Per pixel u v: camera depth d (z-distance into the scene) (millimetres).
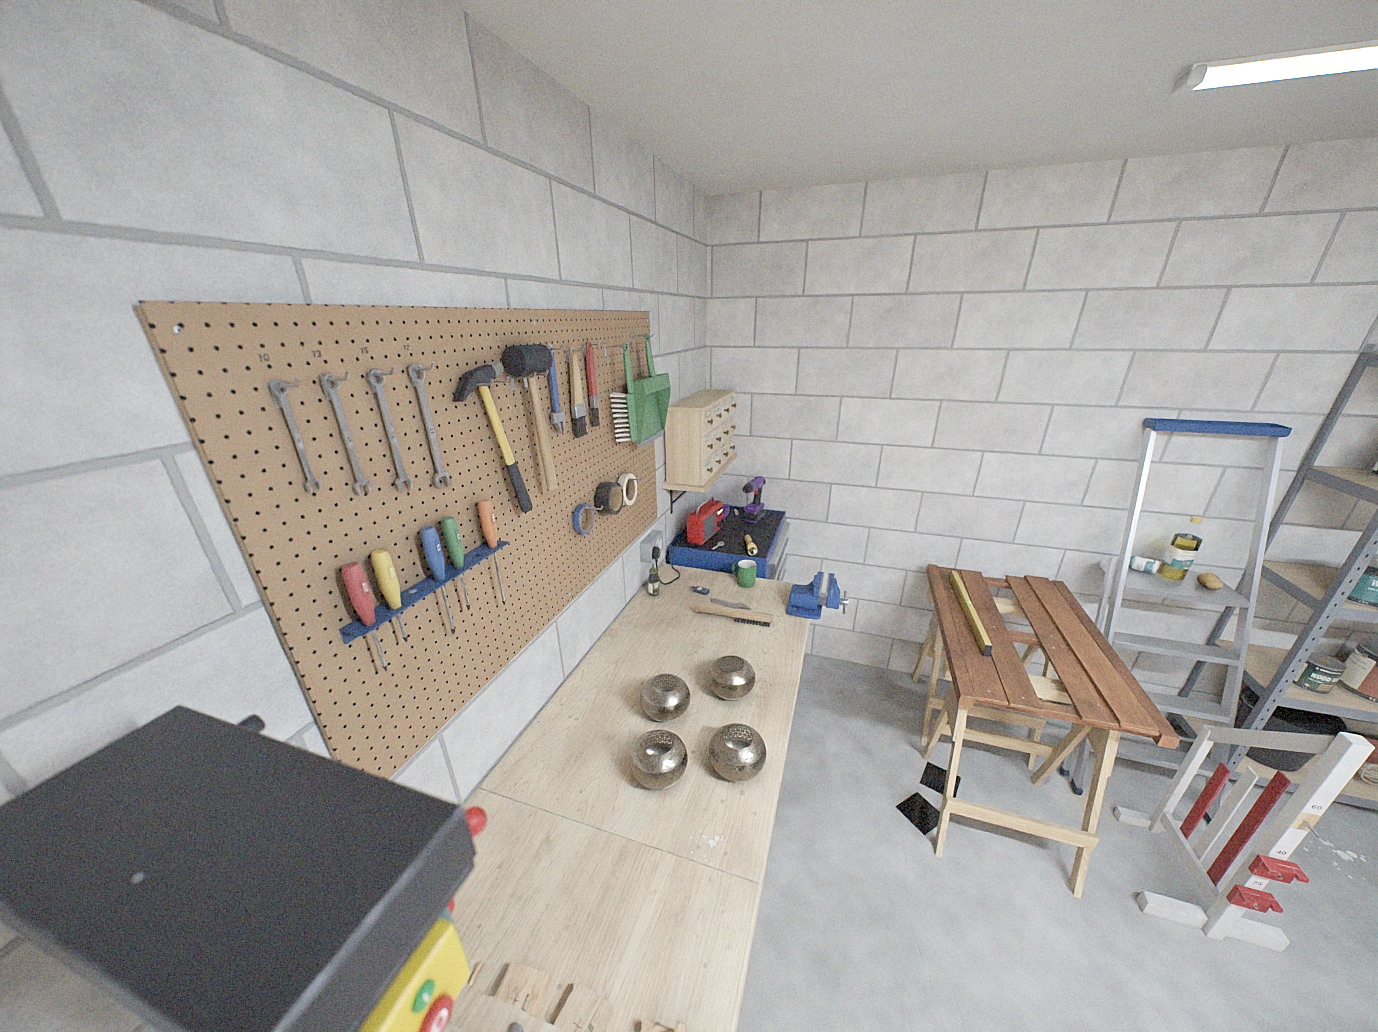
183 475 582
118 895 331
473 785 1161
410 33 783
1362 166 1584
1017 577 2352
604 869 992
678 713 1316
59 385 483
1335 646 2126
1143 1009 1466
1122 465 2114
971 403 2205
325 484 718
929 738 2227
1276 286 1753
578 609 1545
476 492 1017
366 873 343
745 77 1128
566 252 1253
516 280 1089
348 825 376
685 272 2075
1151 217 1785
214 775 418
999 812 1775
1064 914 1700
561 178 1196
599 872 987
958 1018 1451
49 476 484
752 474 2676
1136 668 2430
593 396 1382
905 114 1344
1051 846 1918
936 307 2104
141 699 570
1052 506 2264
